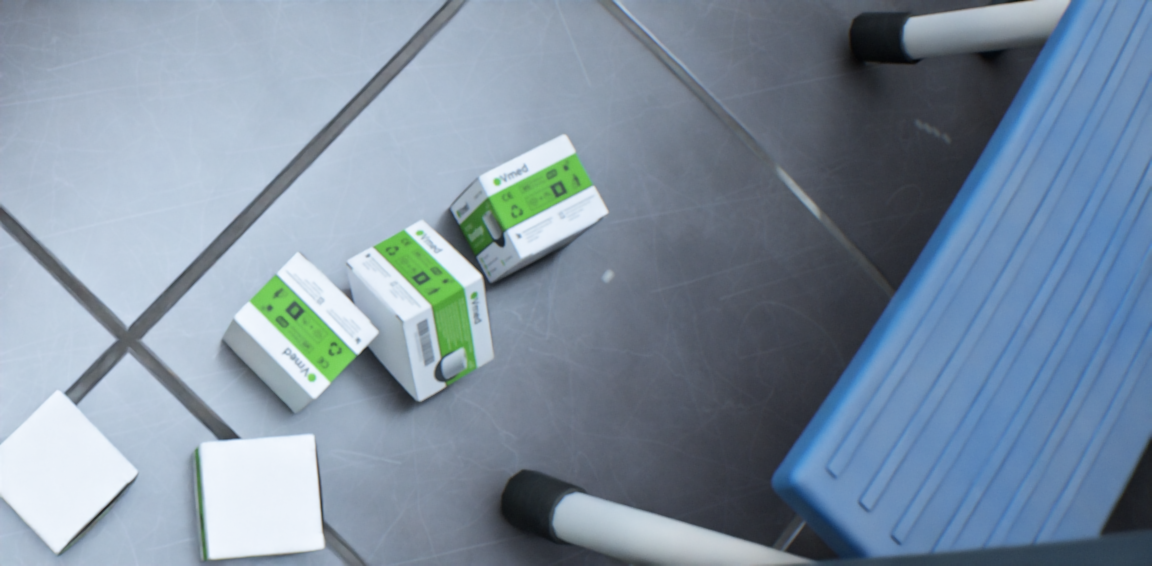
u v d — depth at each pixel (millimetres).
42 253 662
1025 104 451
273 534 598
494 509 642
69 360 653
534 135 673
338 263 661
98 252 662
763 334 657
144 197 666
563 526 586
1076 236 439
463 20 682
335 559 638
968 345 432
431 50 679
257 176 668
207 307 658
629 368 654
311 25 681
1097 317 435
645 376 653
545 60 679
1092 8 456
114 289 659
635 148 672
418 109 674
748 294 660
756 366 654
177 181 668
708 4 685
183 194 666
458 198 655
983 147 675
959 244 439
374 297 605
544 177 616
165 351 654
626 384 652
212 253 662
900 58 641
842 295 660
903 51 636
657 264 662
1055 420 428
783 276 662
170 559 638
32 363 653
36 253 662
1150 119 448
